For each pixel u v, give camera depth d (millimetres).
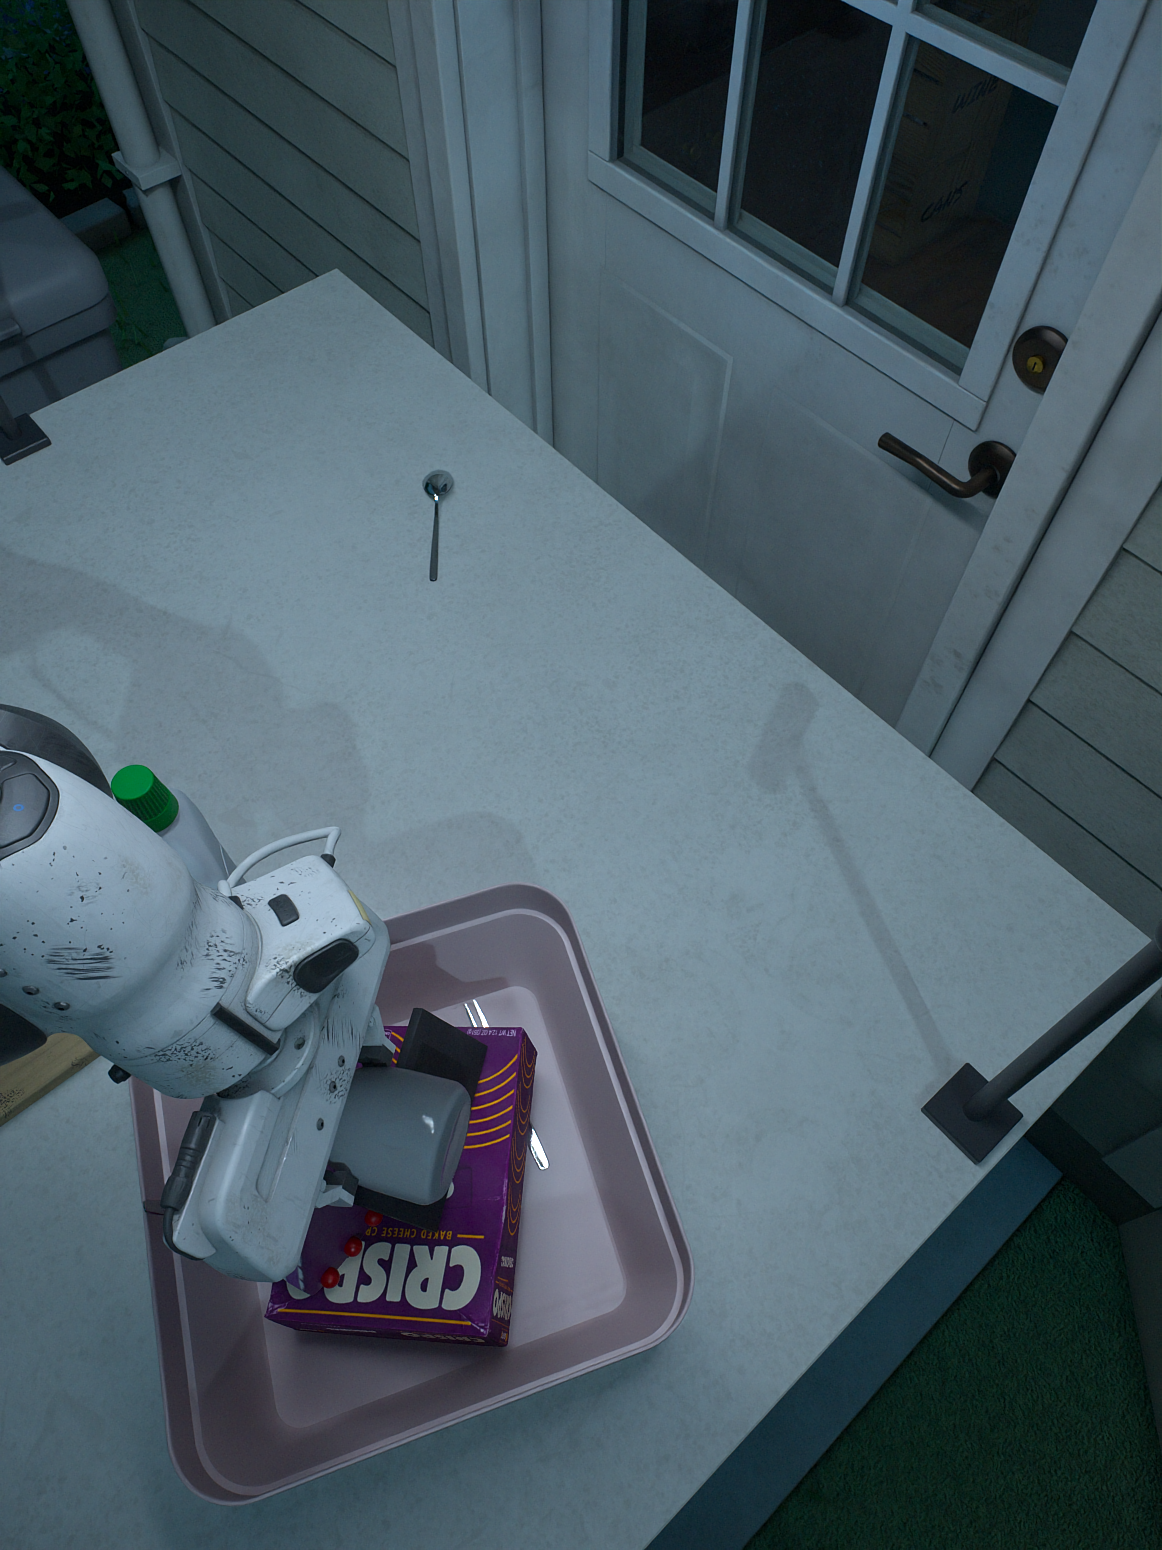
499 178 1436
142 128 2011
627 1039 971
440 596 1238
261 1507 794
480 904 871
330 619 1221
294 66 1567
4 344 1500
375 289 1777
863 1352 1589
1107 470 923
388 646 1201
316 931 522
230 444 1366
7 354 1517
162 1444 814
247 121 1789
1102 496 941
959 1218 1683
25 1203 901
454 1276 747
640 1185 794
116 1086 950
